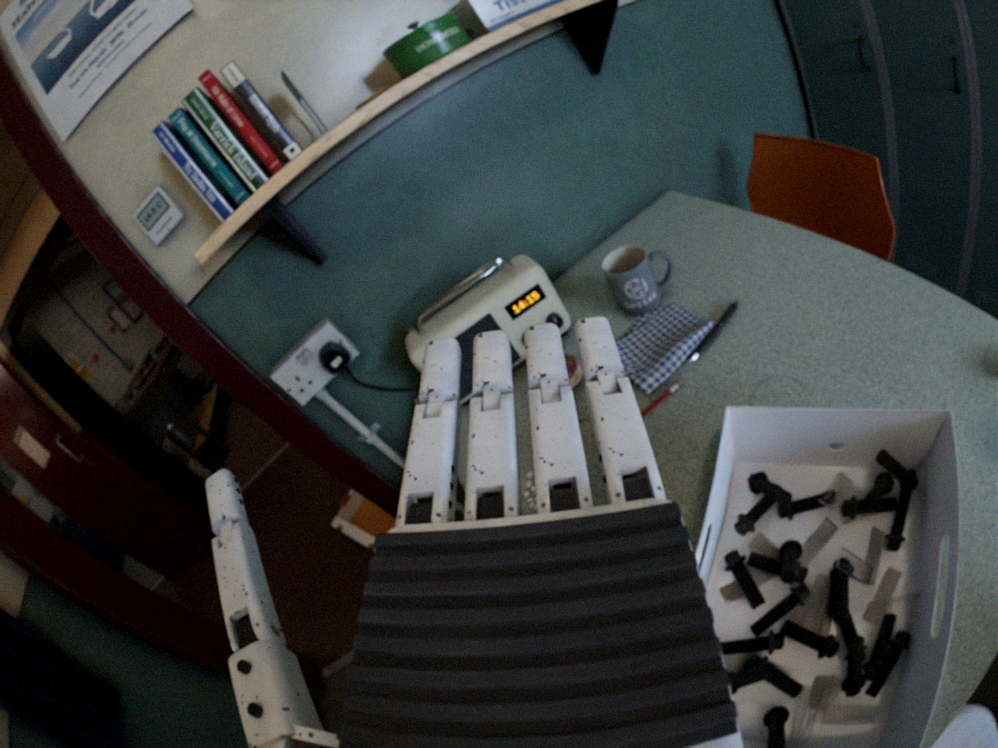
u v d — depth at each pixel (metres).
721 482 0.391
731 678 0.294
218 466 2.997
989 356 0.304
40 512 2.417
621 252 0.704
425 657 0.072
